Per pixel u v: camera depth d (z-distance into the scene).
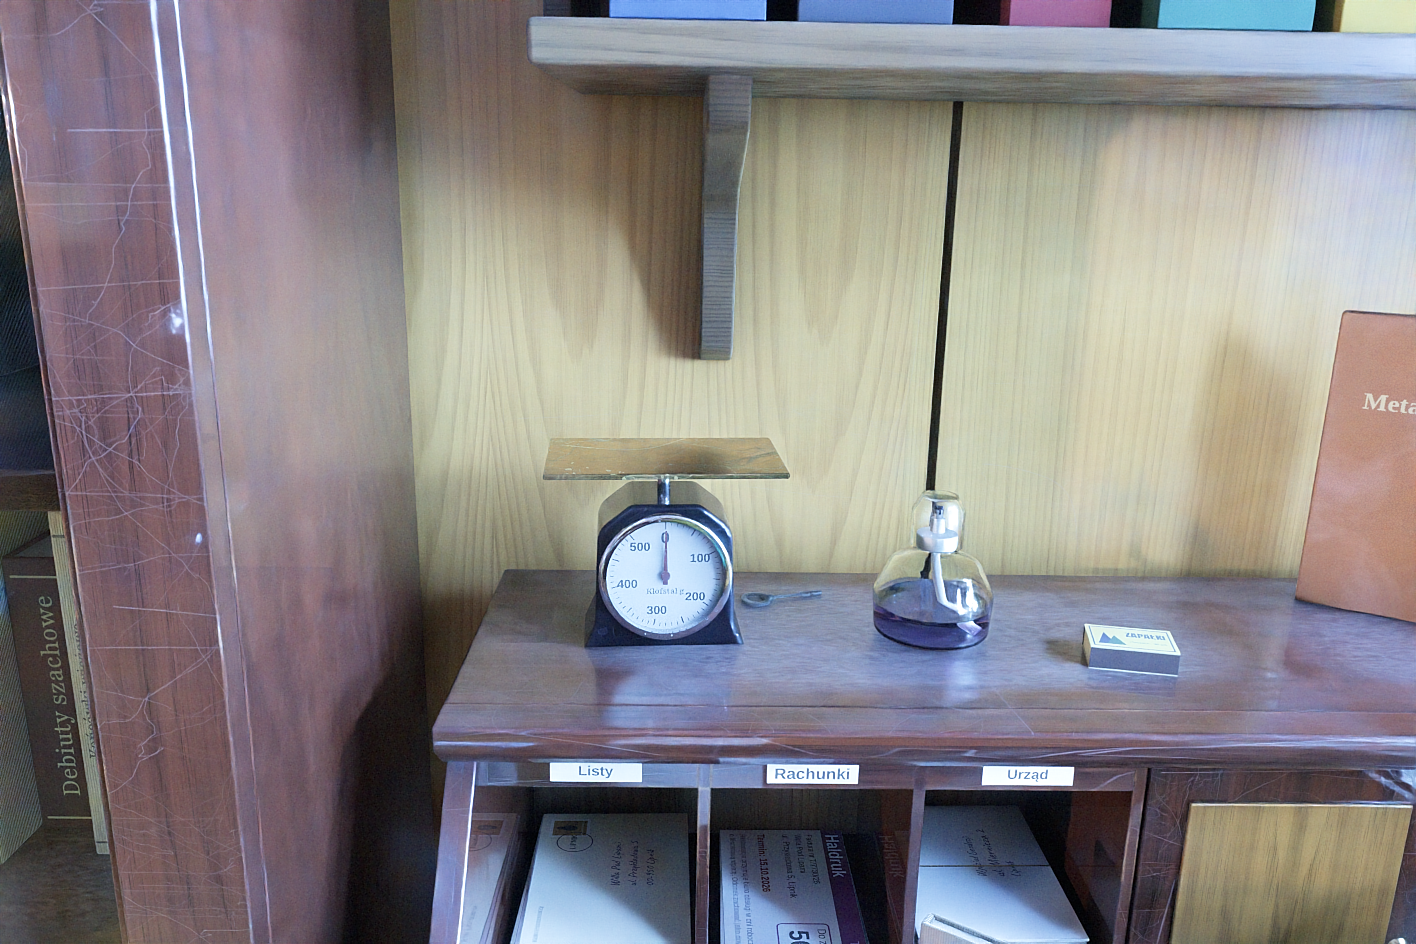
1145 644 0.718
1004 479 0.887
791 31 0.544
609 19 0.543
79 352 0.468
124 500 0.485
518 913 0.785
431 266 0.837
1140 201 0.832
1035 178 0.826
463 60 0.799
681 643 0.739
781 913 0.821
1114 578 0.876
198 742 0.516
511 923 0.804
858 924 0.811
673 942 0.754
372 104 0.730
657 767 0.697
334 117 0.653
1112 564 0.907
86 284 0.460
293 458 0.592
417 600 0.870
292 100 0.584
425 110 0.808
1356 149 0.824
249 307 0.530
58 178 0.449
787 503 0.890
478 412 0.867
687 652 0.731
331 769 0.663
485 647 0.733
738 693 0.676
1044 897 0.796
